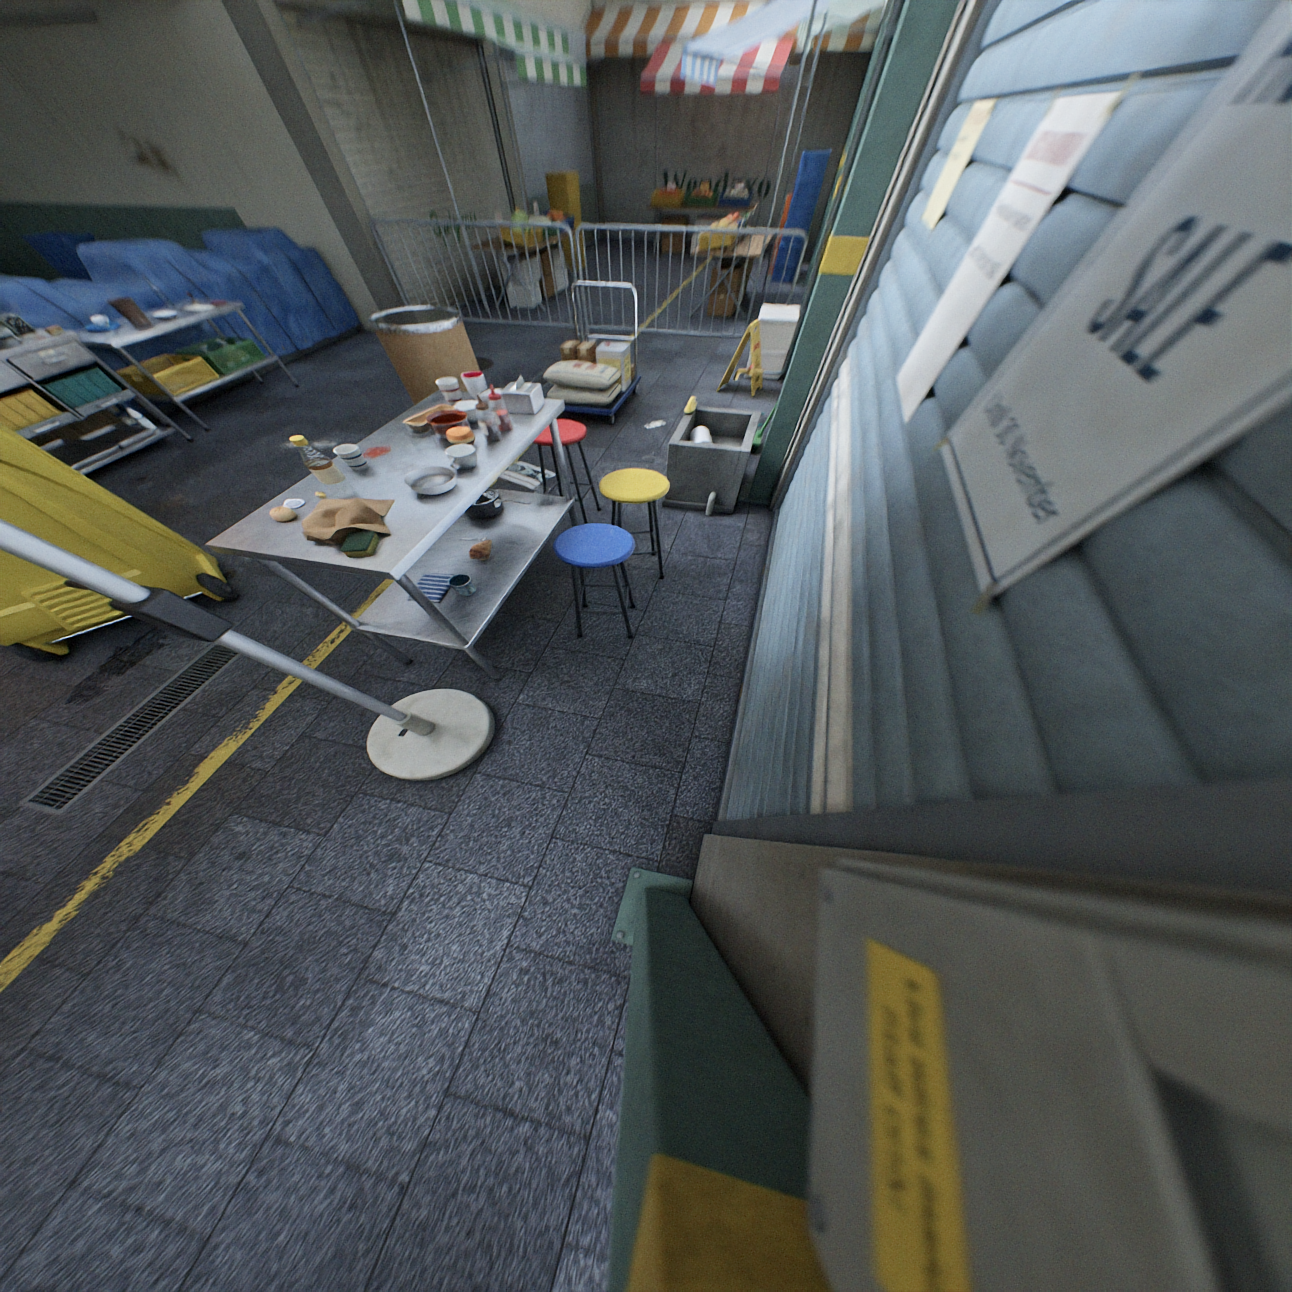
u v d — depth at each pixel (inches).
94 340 110.71
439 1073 44.02
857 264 63.66
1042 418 16.46
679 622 83.35
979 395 21.87
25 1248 37.27
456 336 104.02
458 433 53.81
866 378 49.97
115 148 154.64
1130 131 16.33
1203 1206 2.92
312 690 73.70
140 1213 38.45
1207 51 13.98
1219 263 11.21
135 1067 44.38
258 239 154.63
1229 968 3.01
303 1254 37.02
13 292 109.34
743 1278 7.34
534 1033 45.93
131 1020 46.71
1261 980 2.84
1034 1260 3.63
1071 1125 3.65
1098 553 12.54
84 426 123.94
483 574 70.10
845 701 28.98
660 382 159.38
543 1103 42.66
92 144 154.93
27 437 101.09
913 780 18.91
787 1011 18.82
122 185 165.04
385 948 50.69
